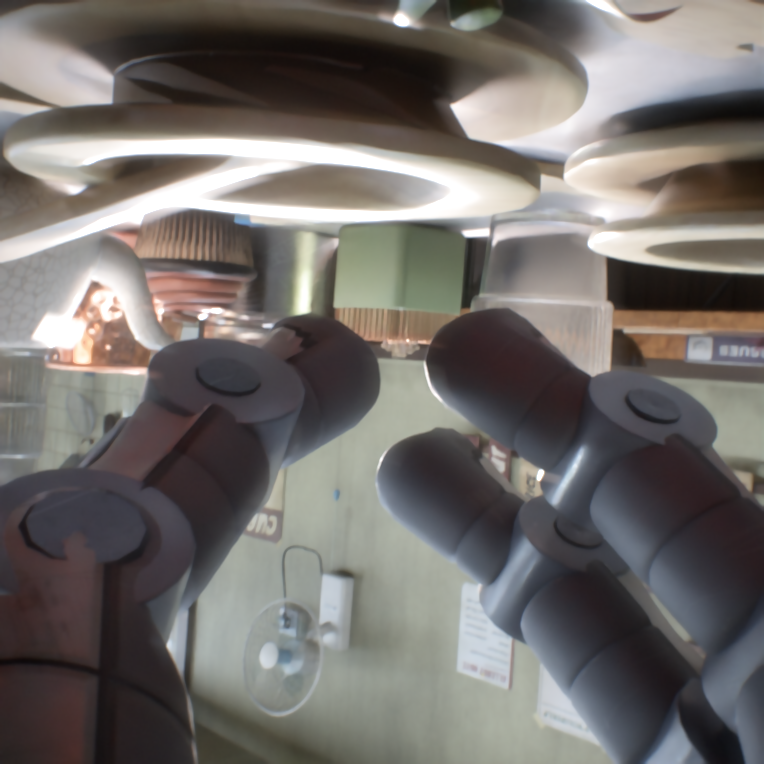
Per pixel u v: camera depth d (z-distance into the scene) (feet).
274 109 0.628
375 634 9.907
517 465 8.730
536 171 0.750
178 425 0.397
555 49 0.686
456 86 0.753
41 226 0.868
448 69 0.708
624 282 8.031
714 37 0.669
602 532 0.418
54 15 0.638
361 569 10.083
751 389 7.254
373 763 9.863
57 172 0.805
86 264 1.472
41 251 1.377
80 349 2.237
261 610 11.212
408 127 0.649
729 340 6.861
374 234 1.880
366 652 9.989
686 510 0.384
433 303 1.895
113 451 0.385
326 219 1.614
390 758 9.700
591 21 0.714
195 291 1.842
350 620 10.127
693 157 0.957
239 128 0.625
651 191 1.159
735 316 6.108
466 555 0.477
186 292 1.841
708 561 0.371
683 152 0.937
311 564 10.633
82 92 0.841
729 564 0.367
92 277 1.577
